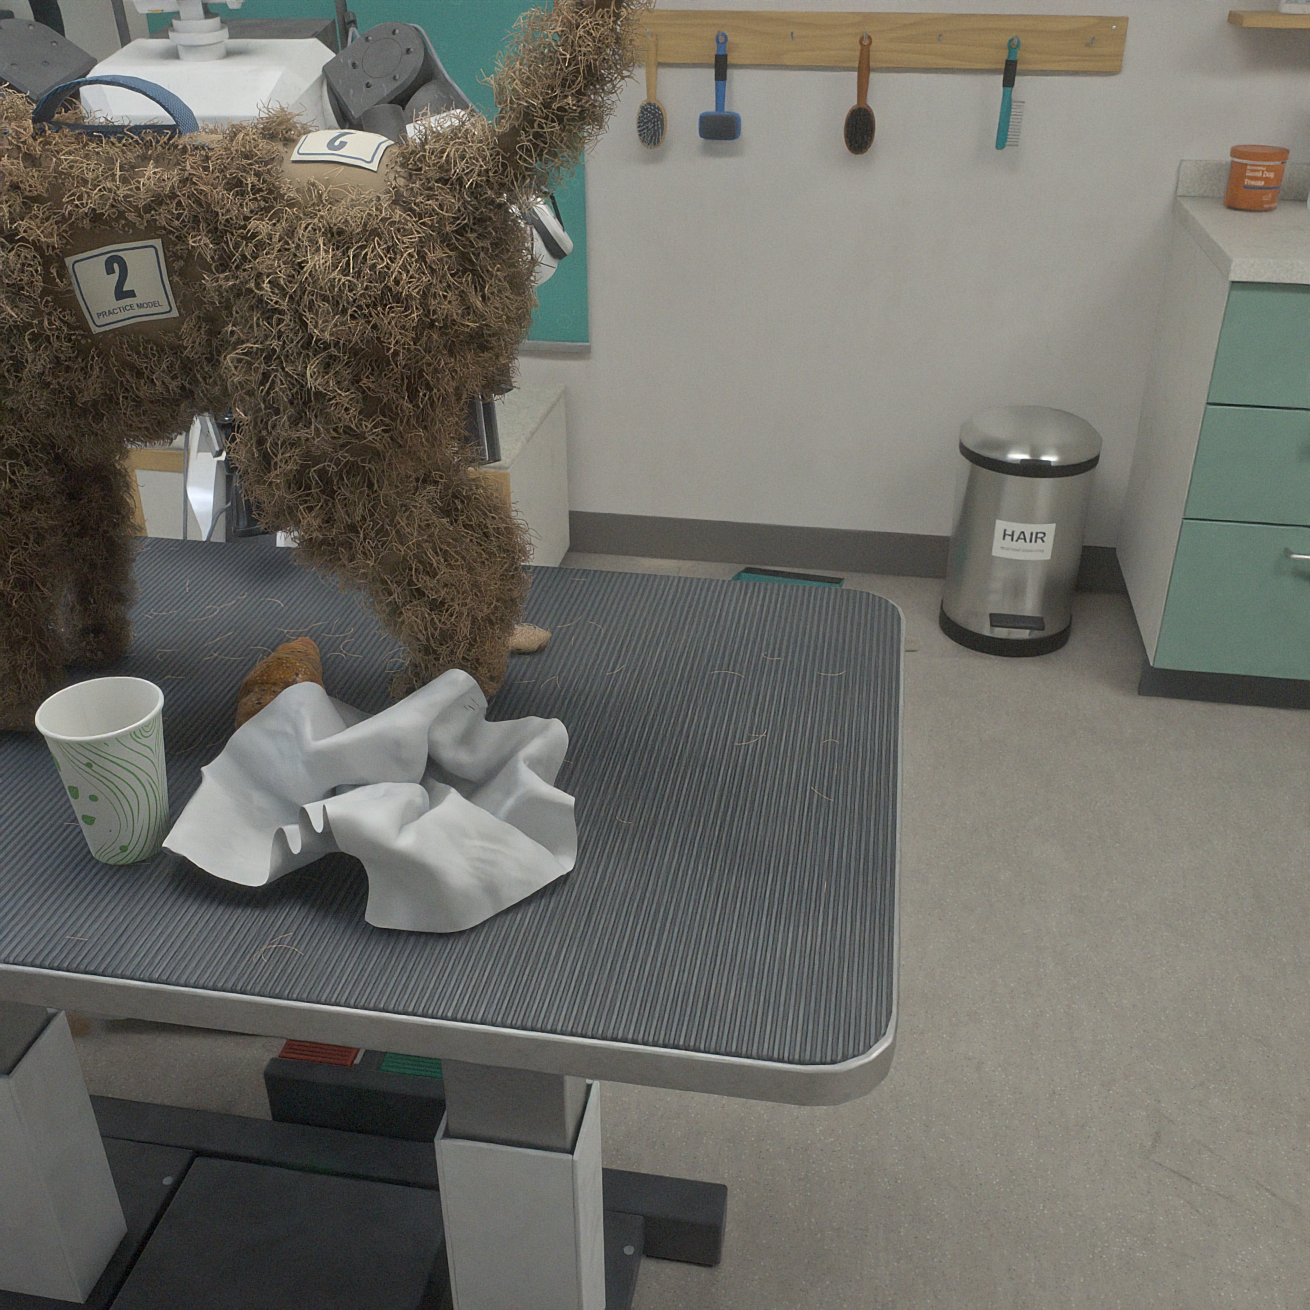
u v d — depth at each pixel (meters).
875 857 0.923
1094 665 2.859
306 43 1.537
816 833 0.947
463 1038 0.791
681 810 0.971
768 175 2.857
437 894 0.838
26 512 0.959
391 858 0.827
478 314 0.852
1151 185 2.741
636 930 0.857
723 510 3.242
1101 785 2.469
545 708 1.094
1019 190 2.788
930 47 2.670
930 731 2.630
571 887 0.895
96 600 1.099
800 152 2.824
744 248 2.938
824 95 2.764
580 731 1.064
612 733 1.061
